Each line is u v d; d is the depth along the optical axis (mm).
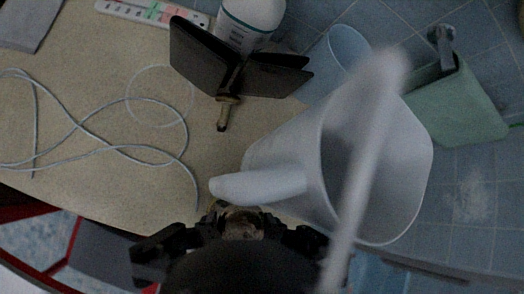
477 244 339
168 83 294
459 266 358
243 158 306
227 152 311
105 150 248
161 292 58
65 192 217
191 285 52
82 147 235
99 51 260
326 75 280
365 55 296
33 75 214
